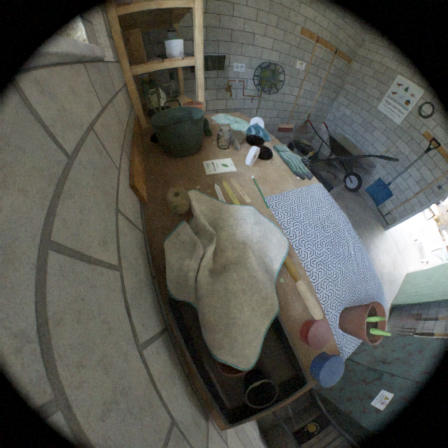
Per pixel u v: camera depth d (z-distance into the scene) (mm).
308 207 418
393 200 1183
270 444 347
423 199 731
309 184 470
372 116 982
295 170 471
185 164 481
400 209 1104
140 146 488
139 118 603
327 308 282
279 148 530
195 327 264
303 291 284
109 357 85
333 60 707
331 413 355
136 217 321
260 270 281
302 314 281
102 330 97
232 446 122
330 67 805
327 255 347
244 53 744
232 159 502
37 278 53
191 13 336
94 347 76
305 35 512
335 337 246
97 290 117
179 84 871
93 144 168
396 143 852
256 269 275
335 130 1671
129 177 330
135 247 263
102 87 189
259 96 1184
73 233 106
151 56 586
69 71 71
